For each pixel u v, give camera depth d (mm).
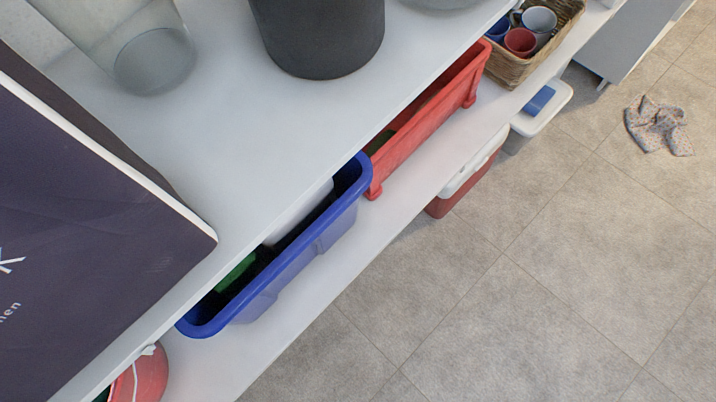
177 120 522
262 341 915
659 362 1544
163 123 522
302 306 935
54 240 306
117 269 358
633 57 1714
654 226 1719
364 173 755
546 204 1785
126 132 521
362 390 1583
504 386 1553
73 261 323
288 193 476
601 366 1553
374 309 1684
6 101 220
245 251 462
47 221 294
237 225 467
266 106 519
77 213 302
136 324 437
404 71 523
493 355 1593
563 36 1053
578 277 1670
